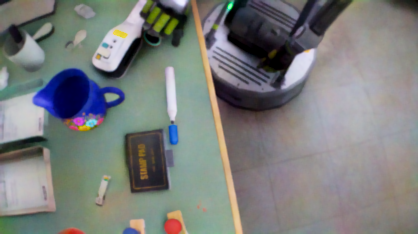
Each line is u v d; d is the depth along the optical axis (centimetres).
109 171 57.5
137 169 55.6
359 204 128.9
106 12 67.5
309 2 104.4
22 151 55.6
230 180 56.3
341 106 141.7
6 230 54.7
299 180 133.6
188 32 64.7
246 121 141.8
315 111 141.6
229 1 116.5
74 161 58.3
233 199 55.3
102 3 68.4
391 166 132.6
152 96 61.2
